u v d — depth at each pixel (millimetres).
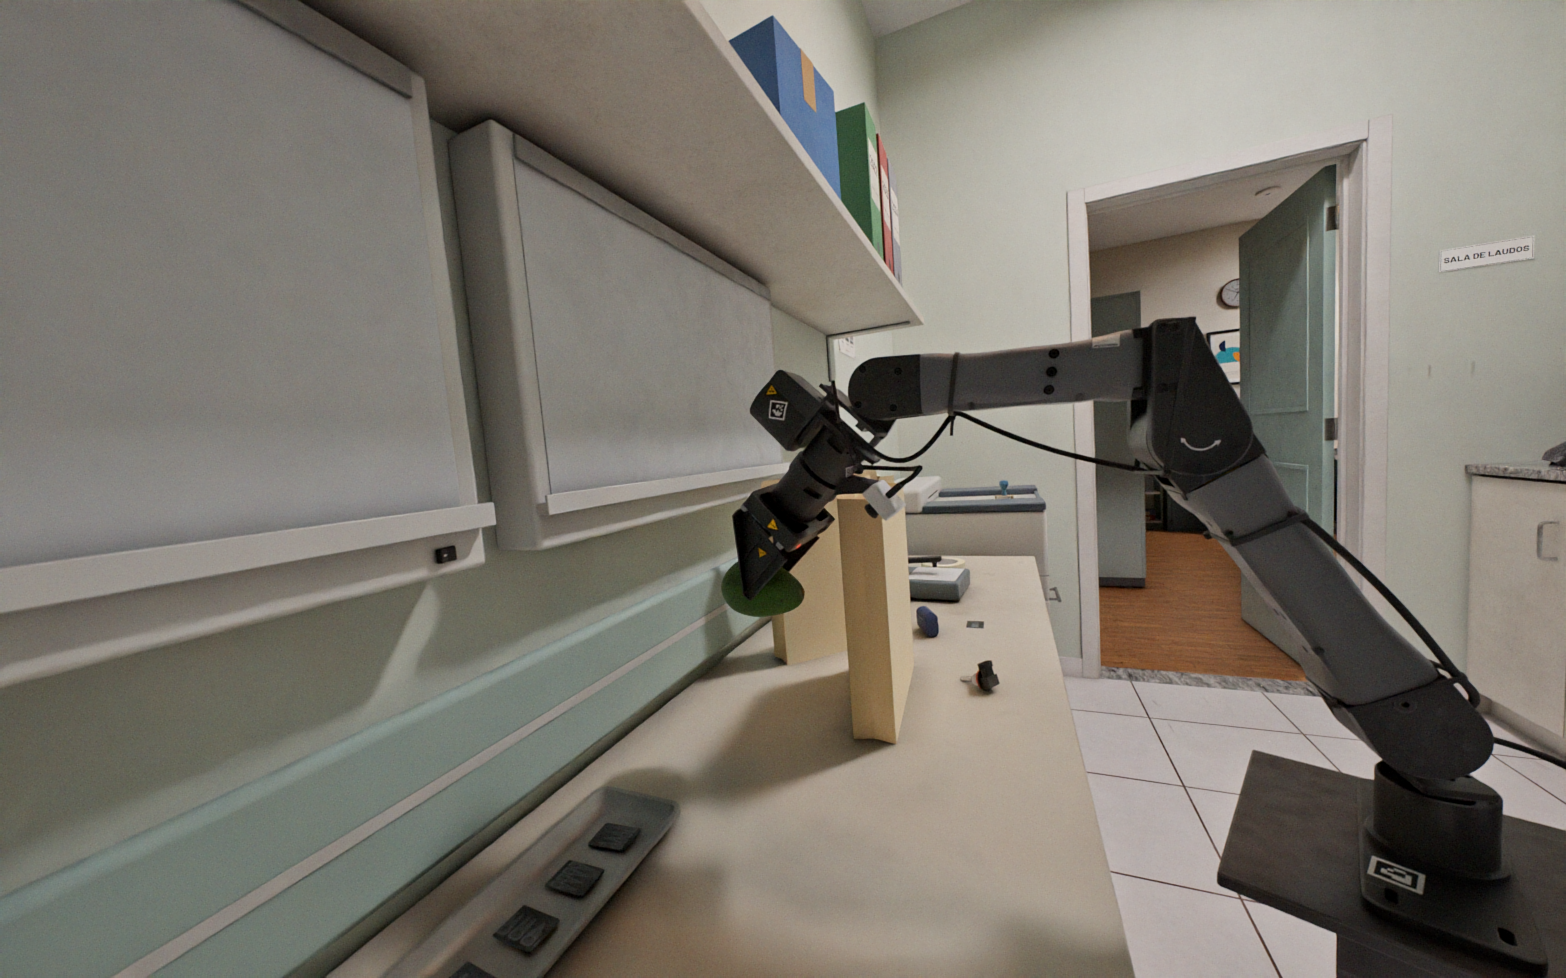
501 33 421
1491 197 1816
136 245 290
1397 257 1921
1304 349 2274
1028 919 401
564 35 428
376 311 400
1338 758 1760
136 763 328
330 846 388
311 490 358
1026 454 2473
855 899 431
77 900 284
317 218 367
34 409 257
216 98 322
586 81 480
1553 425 1815
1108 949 373
